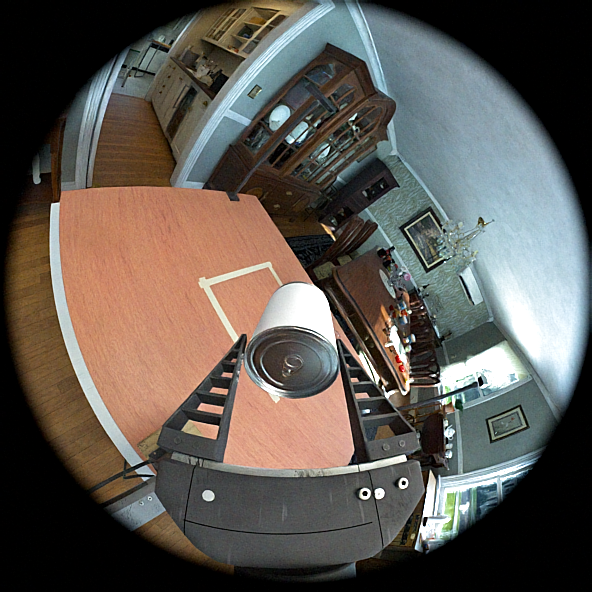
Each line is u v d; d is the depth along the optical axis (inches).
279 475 2.79
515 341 76.90
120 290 14.25
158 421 11.55
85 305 10.95
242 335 6.42
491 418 56.05
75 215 11.89
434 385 46.54
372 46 31.46
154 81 58.94
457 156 51.53
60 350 18.76
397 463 2.68
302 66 37.12
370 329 47.14
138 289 15.80
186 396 14.60
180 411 3.60
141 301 15.59
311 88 19.25
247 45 40.89
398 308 74.22
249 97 42.20
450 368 111.46
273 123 50.54
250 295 26.89
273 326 5.66
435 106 38.45
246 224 34.23
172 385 14.21
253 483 2.30
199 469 2.33
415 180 129.36
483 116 23.17
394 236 152.84
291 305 6.85
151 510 3.94
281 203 87.94
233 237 30.05
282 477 2.50
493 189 42.02
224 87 36.95
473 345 115.97
